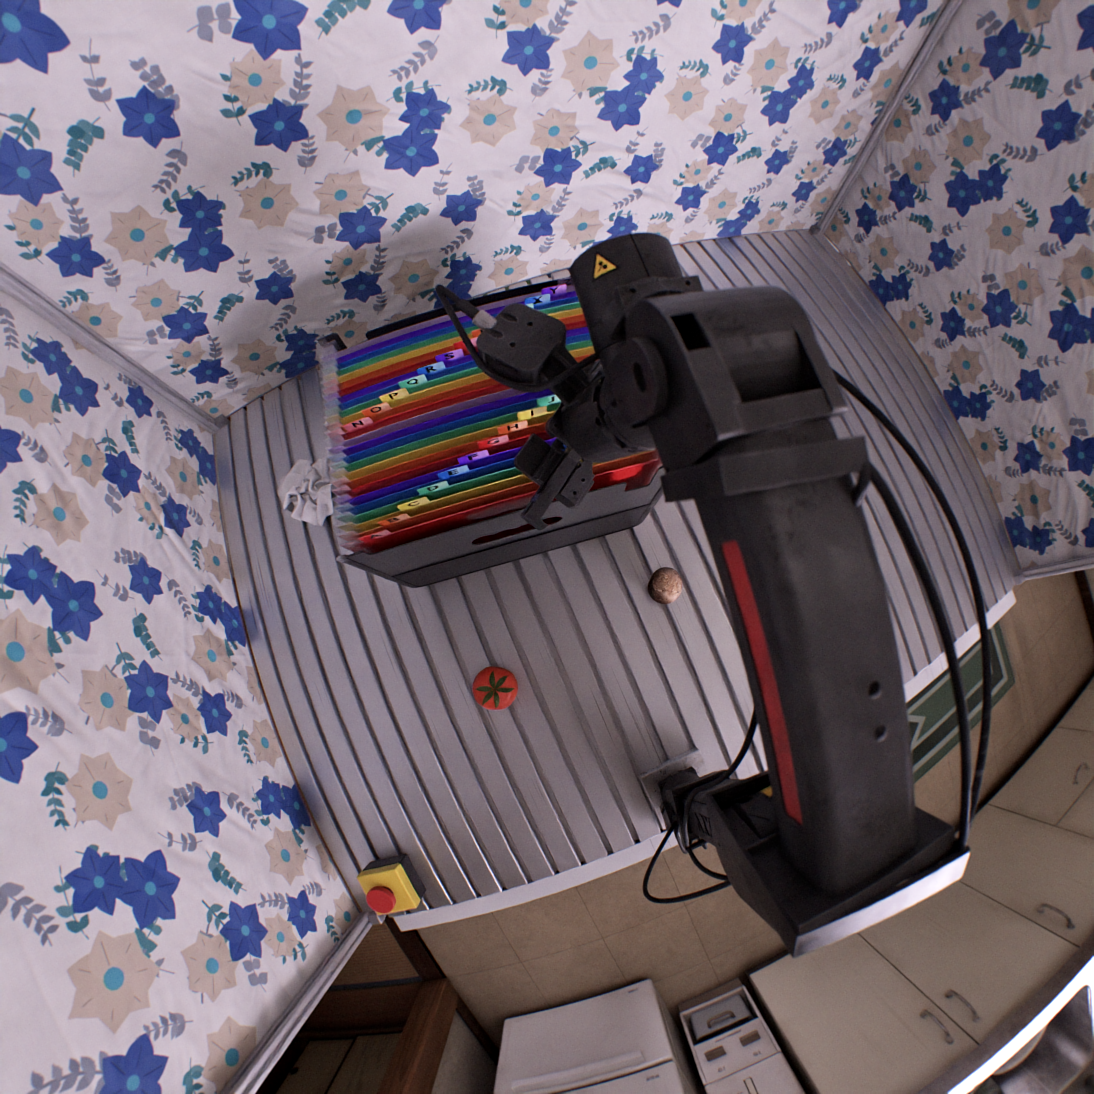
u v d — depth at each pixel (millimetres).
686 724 569
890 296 672
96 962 151
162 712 364
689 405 143
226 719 471
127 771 281
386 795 552
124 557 380
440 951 1240
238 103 230
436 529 428
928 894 114
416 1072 733
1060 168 245
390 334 443
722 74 358
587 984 1209
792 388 146
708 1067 814
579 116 402
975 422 608
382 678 583
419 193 450
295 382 672
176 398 534
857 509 135
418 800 551
